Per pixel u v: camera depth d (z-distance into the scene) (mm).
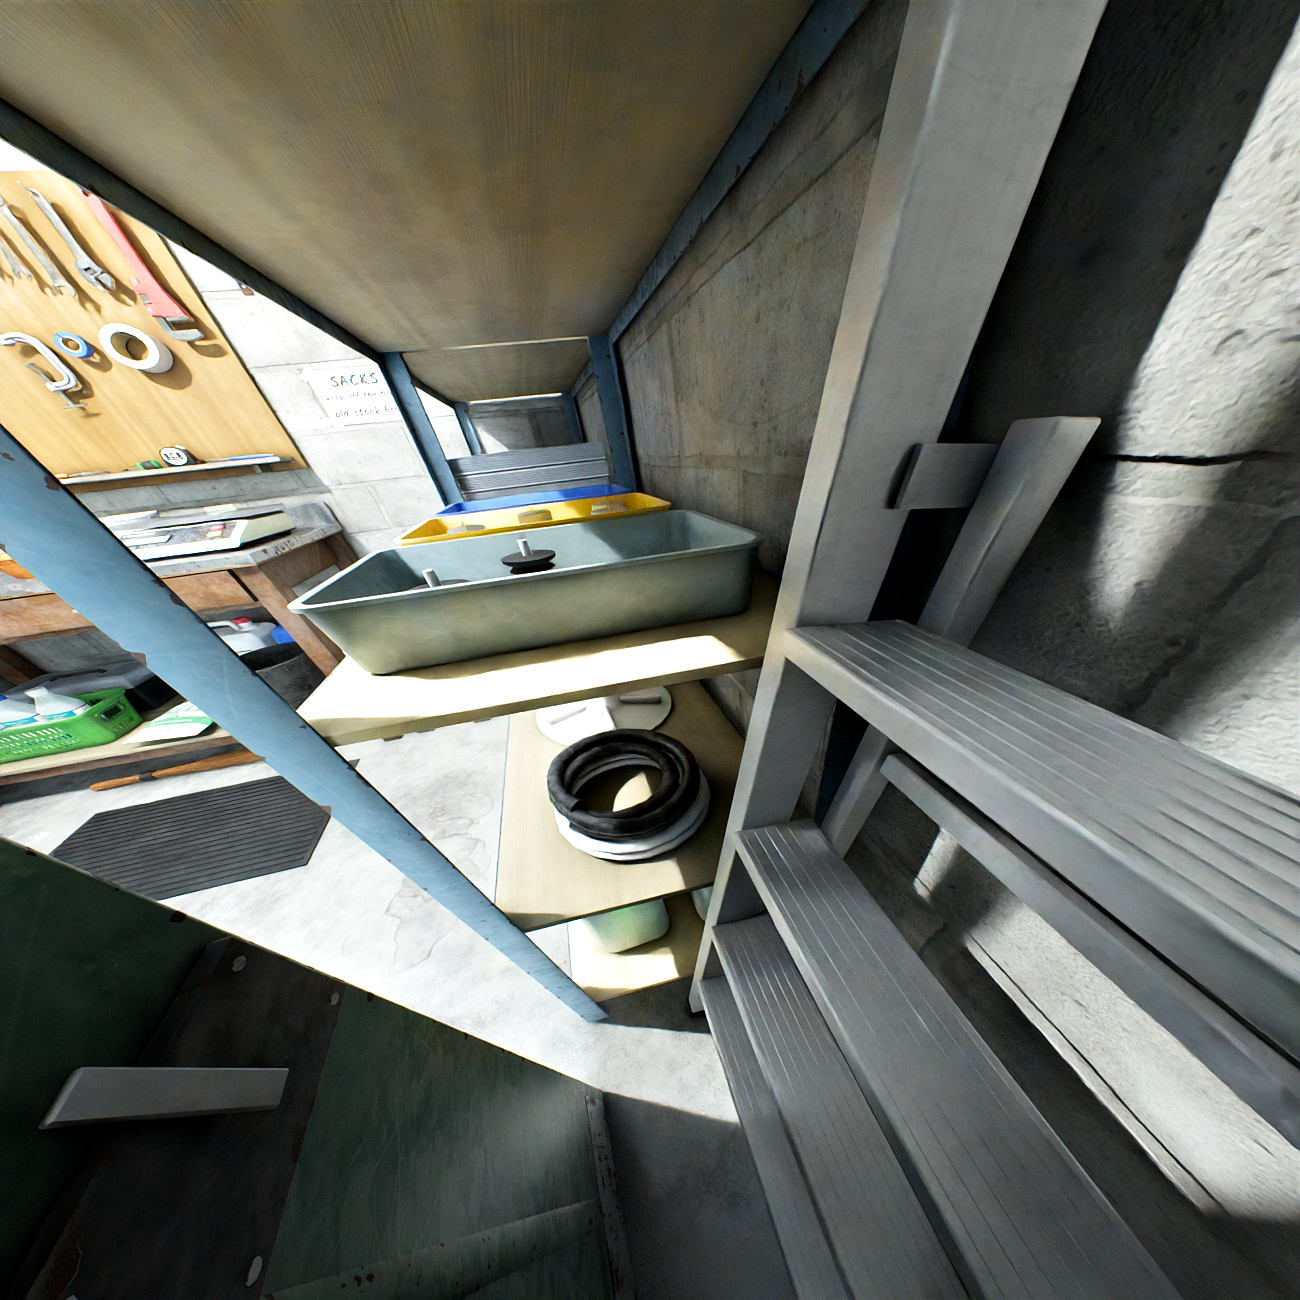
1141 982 152
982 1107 189
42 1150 109
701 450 528
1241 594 137
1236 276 120
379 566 387
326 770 247
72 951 128
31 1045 114
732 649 281
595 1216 428
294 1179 166
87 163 237
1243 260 118
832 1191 287
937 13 104
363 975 807
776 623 227
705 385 462
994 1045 327
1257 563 132
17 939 118
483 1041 344
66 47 180
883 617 264
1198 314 128
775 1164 421
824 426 166
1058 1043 266
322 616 257
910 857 359
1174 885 84
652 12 193
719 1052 501
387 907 928
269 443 1323
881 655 180
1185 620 151
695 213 349
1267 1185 180
